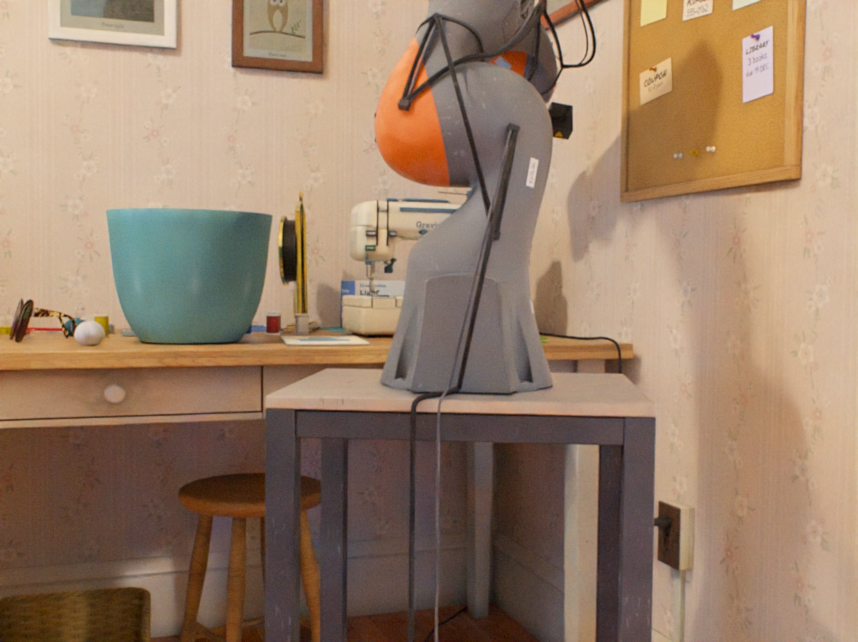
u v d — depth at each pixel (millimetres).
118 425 2308
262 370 1740
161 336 1736
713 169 1686
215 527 2392
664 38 1829
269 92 2389
